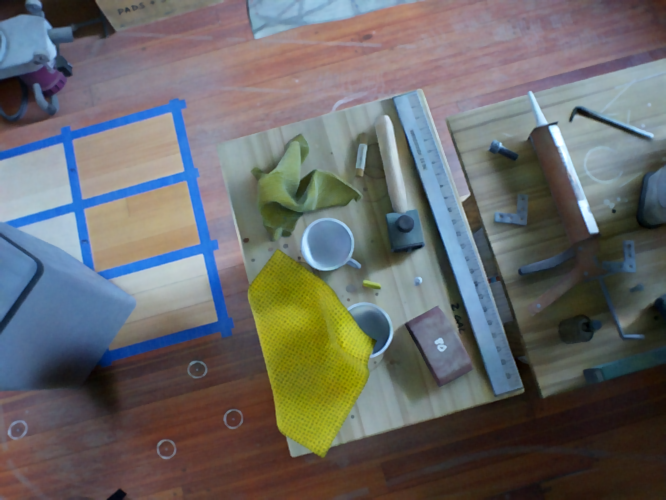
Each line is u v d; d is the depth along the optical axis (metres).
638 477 1.698
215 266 1.912
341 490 1.738
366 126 1.133
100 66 2.104
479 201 1.088
